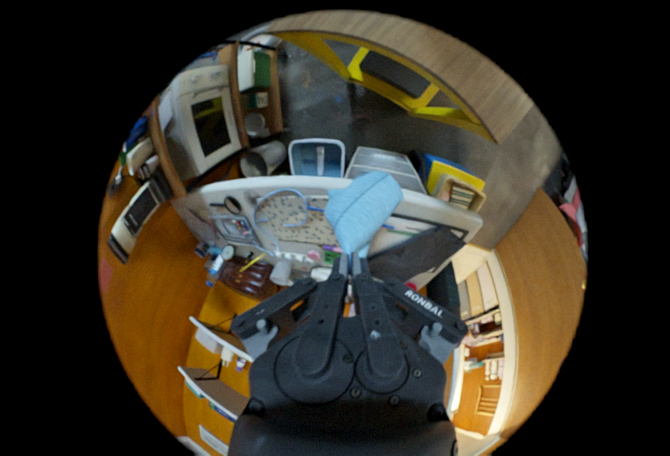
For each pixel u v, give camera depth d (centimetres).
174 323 40.2
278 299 7.6
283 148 78.0
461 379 118.9
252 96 34.0
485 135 10.9
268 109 48.6
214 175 59.7
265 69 23.5
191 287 56.8
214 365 46.6
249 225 39.2
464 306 150.7
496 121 6.4
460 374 126.6
